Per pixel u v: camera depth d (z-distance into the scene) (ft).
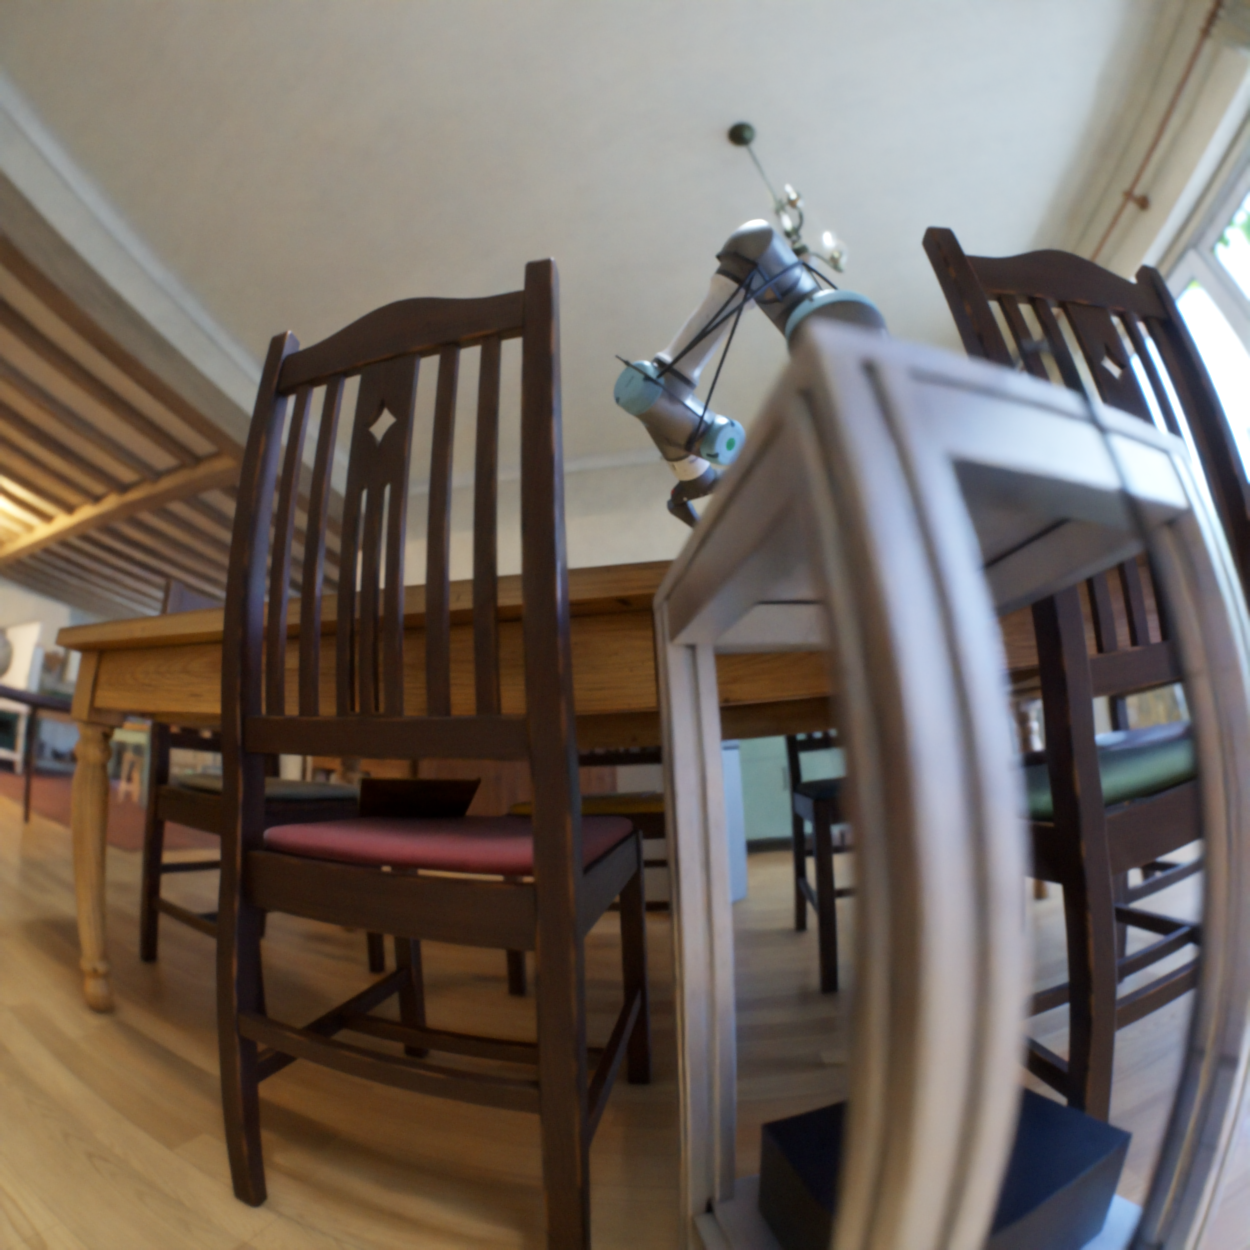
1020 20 2.884
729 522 0.875
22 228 3.145
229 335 7.982
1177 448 0.655
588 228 7.120
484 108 5.047
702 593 1.037
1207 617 0.580
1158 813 1.019
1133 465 0.598
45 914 2.474
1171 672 1.111
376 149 5.344
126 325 5.615
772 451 0.690
